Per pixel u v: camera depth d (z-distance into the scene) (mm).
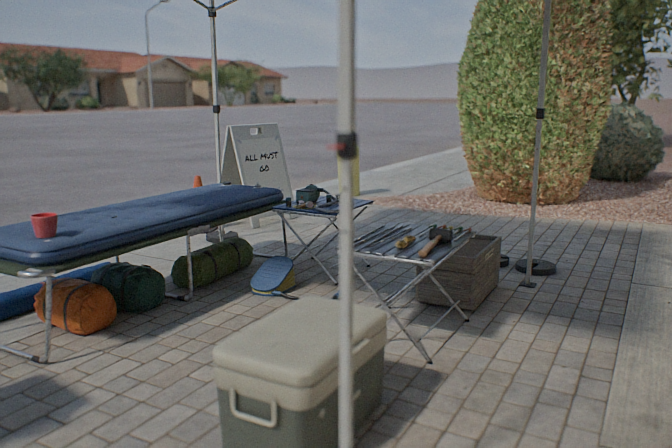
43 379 2370
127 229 2787
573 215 5531
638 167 7434
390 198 6411
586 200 6280
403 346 2672
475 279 3028
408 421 2062
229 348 1789
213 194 3658
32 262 2412
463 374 2406
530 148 5782
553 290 3427
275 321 2000
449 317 3017
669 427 2021
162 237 2940
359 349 1858
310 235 4773
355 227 5043
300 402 1661
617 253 4211
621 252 4238
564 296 3324
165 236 2958
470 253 3184
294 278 3494
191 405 2171
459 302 3083
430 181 7651
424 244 2629
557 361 2520
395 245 2564
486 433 1988
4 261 2517
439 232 2654
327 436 1793
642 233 4804
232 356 1753
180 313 3077
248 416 1746
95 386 2318
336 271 3799
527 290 3428
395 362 2519
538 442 1937
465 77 5975
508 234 4783
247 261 3863
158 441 1949
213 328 2888
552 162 5826
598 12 5492
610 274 3724
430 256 2436
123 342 2721
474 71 5865
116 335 2807
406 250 2529
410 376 2388
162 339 2758
